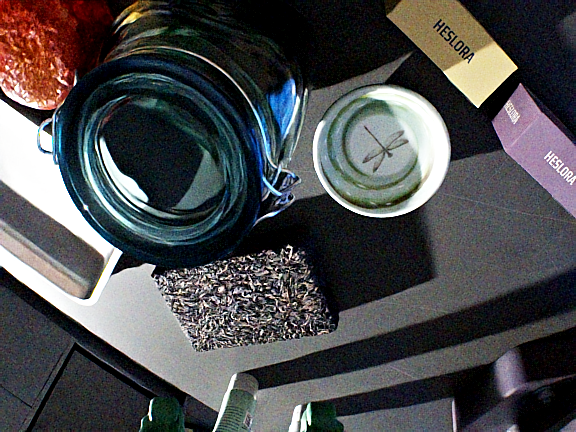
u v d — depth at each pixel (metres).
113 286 0.481
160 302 0.482
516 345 0.443
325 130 0.339
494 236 0.384
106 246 0.449
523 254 0.389
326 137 0.345
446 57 0.262
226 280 0.419
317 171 0.352
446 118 0.340
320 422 0.247
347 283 0.432
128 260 0.459
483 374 0.462
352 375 0.495
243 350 0.499
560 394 0.406
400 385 0.493
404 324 0.448
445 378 0.479
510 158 0.347
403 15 0.254
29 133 0.396
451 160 0.356
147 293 0.478
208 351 0.509
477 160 0.353
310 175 0.382
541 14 0.290
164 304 0.482
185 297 0.438
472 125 0.340
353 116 0.341
